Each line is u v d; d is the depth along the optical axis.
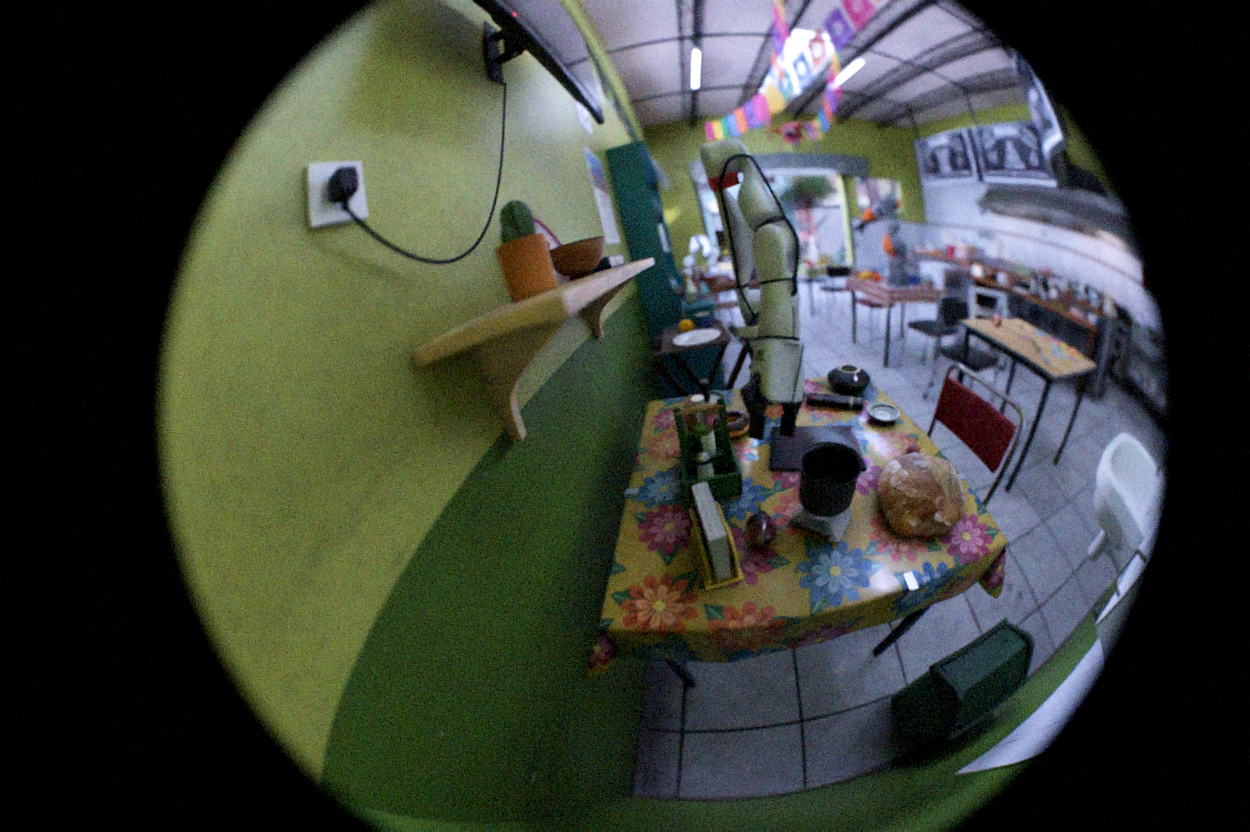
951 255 3.029
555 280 0.395
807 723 0.594
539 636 0.419
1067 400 1.130
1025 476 0.957
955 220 3.931
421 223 0.284
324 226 0.138
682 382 2.066
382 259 0.232
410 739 0.116
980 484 1.103
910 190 4.654
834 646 0.812
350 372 0.202
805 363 2.842
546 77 0.597
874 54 1.417
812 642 0.436
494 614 0.340
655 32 1.666
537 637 0.413
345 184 0.130
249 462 0.080
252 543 0.065
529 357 0.401
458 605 0.285
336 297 0.177
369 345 0.227
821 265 3.856
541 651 0.408
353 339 0.205
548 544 0.526
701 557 0.523
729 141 0.509
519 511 0.464
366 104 0.109
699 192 5.520
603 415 0.936
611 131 1.602
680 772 0.532
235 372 0.067
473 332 0.272
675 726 0.695
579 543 0.646
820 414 0.823
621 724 0.570
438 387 0.333
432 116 0.236
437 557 0.279
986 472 1.140
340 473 0.180
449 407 0.350
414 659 0.189
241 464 0.071
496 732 0.233
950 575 0.338
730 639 0.415
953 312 1.487
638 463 0.817
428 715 0.160
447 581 0.282
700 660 0.474
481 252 0.424
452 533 0.314
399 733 0.110
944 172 2.606
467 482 0.362
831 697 0.647
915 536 0.421
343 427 0.191
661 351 1.375
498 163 0.443
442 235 0.329
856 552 0.445
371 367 0.230
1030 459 1.014
